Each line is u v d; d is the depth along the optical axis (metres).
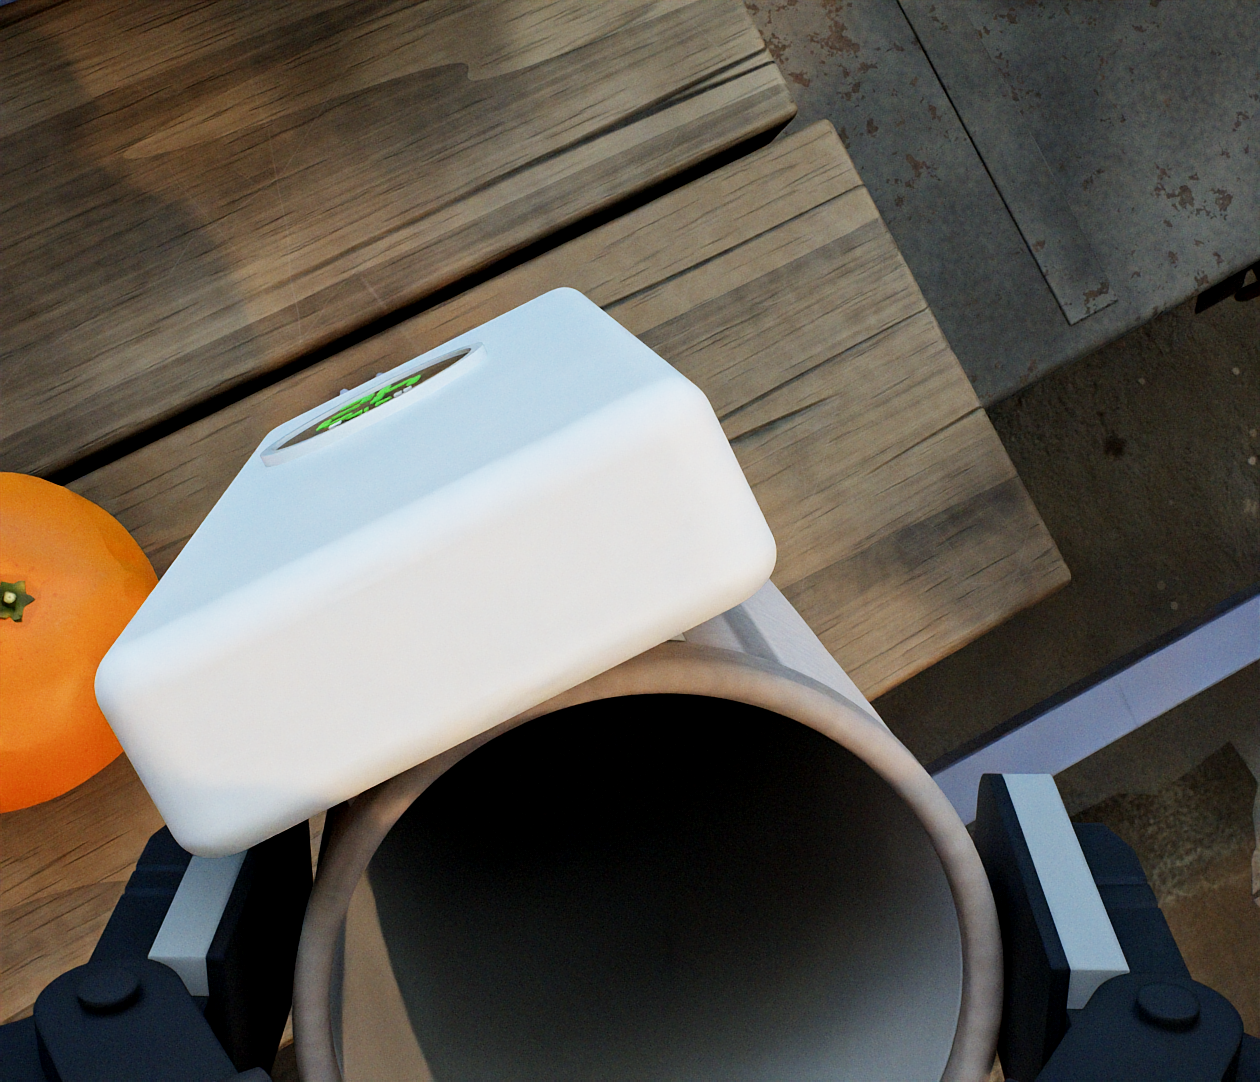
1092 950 0.158
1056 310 0.870
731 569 0.150
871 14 0.866
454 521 0.147
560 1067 0.224
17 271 0.410
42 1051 0.147
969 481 0.457
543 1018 0.236
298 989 0.168
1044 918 0.163
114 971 0.151
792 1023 0.218
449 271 0.433
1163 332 1.300
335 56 0.433
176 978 0.153
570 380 0.175
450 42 0.440
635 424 0.147
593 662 0.151
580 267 0.440
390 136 0.433
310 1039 0.169
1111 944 0.159
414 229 0.432
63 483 0.425
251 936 0.168
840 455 0.450
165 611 0.157
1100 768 1.248
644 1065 0.225
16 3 0.417
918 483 0.454
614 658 0.151
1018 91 0.879
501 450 0.154
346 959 0.193
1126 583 1.269
